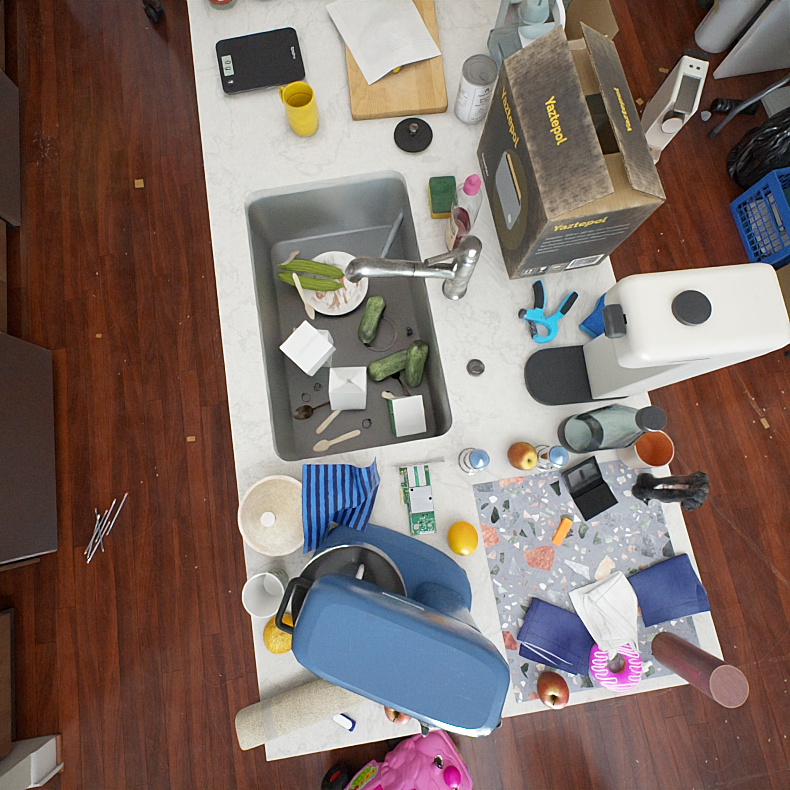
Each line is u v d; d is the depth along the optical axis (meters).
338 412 1.244
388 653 0.590
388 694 0.581
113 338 1.993
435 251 1.073
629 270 2.038
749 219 2.038
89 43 2.289
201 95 1.159
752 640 1.746
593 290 1.052
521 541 0.946
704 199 2.102
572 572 0.934
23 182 2.142
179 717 1.707
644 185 0.779
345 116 1.145
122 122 2.201
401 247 1.341
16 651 1.754
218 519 1.844
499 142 0.962
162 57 2.271
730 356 0.631
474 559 0.941
